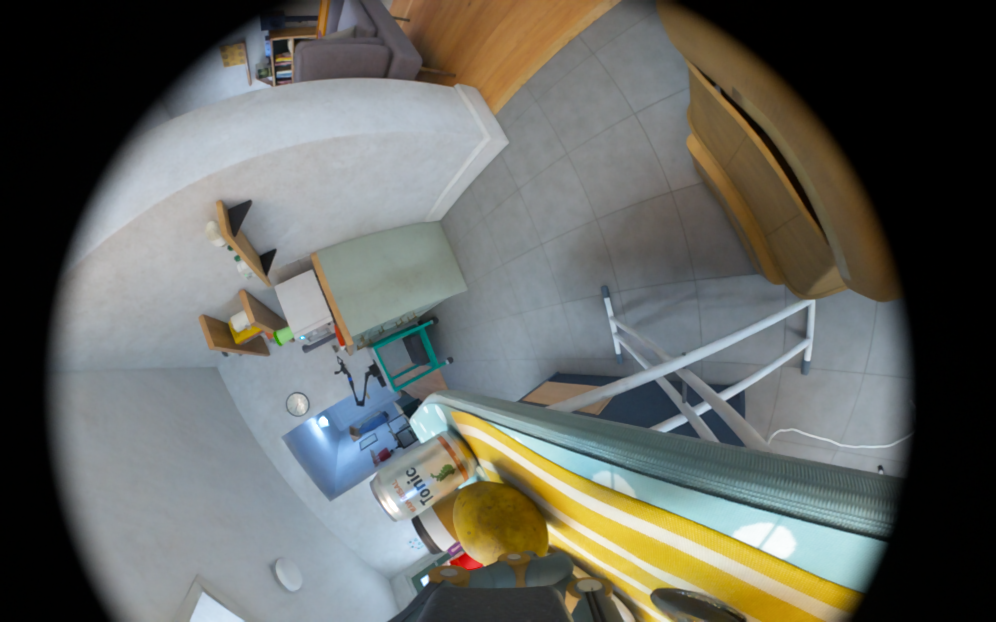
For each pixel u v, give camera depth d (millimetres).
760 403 448
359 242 1105
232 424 1387
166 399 668
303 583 1114
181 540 418
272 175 363
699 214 381
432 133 524
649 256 591
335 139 376
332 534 2145
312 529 1809
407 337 2244
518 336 1392
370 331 1385
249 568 750
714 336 529
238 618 439
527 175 736
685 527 64
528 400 1078
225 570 575
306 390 1984
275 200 470
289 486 1898
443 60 467
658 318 681
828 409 221
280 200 486
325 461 3584
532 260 1005
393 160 602
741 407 430
